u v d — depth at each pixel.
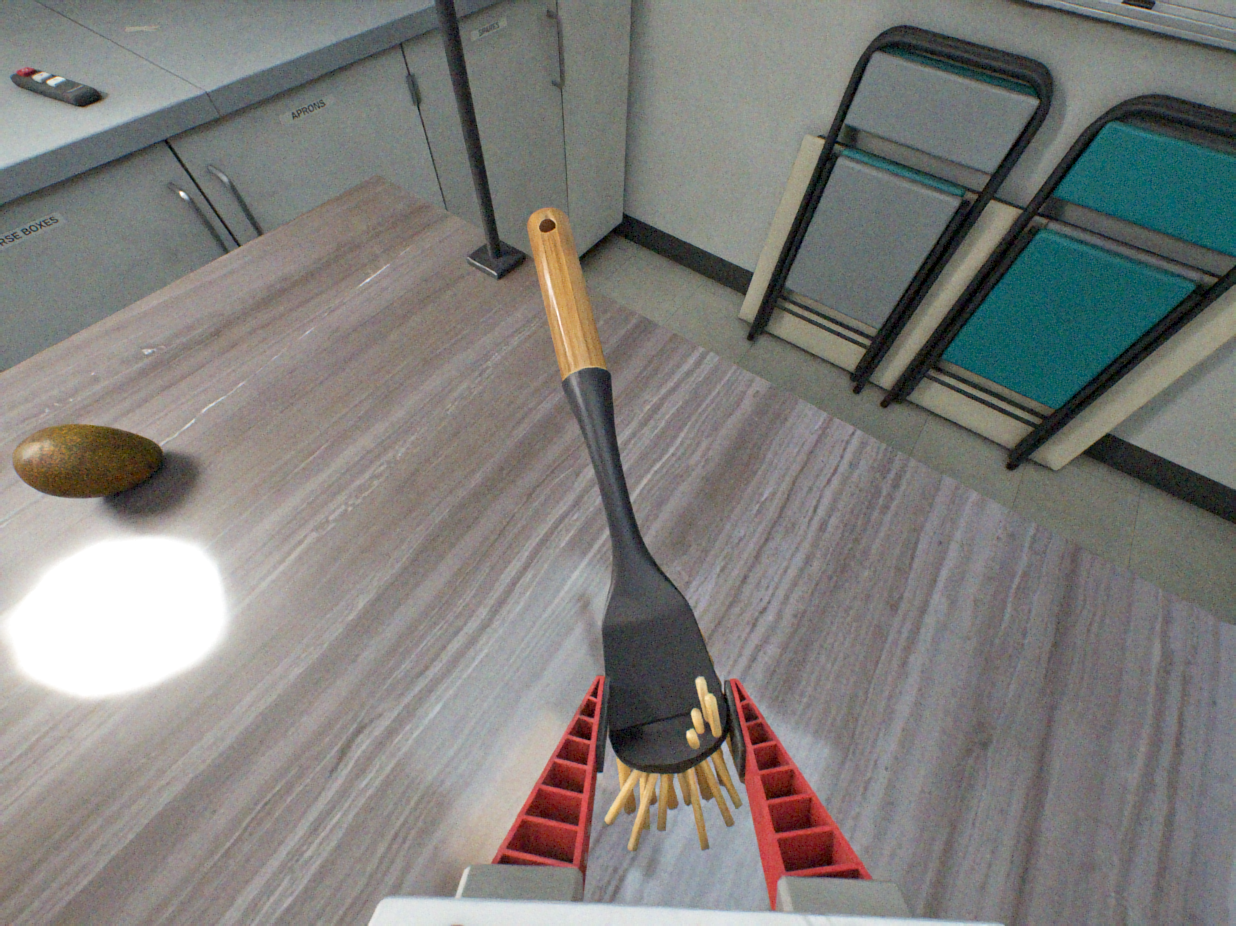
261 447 0.556
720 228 1.804
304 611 0.467
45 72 0.729
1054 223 1.194
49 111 0.704
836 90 1.326
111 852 0.374
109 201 0.744
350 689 0.435
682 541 0.519
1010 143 1.131
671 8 1.416
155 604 0.465
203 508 0.516
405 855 0.379
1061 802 0.415
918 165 1.336
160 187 0.783
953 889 0.383
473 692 0.438
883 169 1.295
